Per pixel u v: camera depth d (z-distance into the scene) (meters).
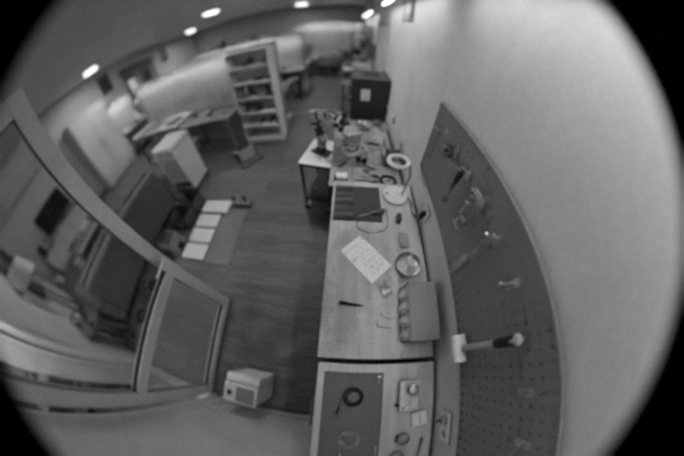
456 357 0.515
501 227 0.476
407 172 1.506
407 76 1.327
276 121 3.128
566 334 0.200
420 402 0.663
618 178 0.104
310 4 3.765
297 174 2.842
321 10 4.226
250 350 1.558
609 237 0.133
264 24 4.590
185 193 2.491
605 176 0.135
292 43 3.670
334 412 0.665
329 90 5.040
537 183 0.338
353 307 0.952
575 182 0.217
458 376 0.565
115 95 2.643
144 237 1.866
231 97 2.892
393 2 1.293
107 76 2.126
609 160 0.118
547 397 0.171
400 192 1.356
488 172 0.534
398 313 0.925
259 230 2.302
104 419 0.250
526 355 0.288
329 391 0.723
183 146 2.261
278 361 1.515
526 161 0.369
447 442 0.433
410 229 1.206
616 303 0.096
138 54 2.734
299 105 4.380
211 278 1.953
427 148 1.057
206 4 1.569
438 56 0.764
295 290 1.899
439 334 0.729
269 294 1.873
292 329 1.685
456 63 0.620
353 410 0.668
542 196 0.324
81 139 1.880
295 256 2.108
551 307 0.256
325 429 0.616
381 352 0.821
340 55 5.530
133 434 0.298
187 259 2.078
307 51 5.586
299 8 4.153
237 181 2.812
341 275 1.050
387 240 1.165
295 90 4.835
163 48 3.505
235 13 3.191
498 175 0.488
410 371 0.757
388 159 1.106
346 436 0.593
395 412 0.649
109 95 2.454
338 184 1.434
